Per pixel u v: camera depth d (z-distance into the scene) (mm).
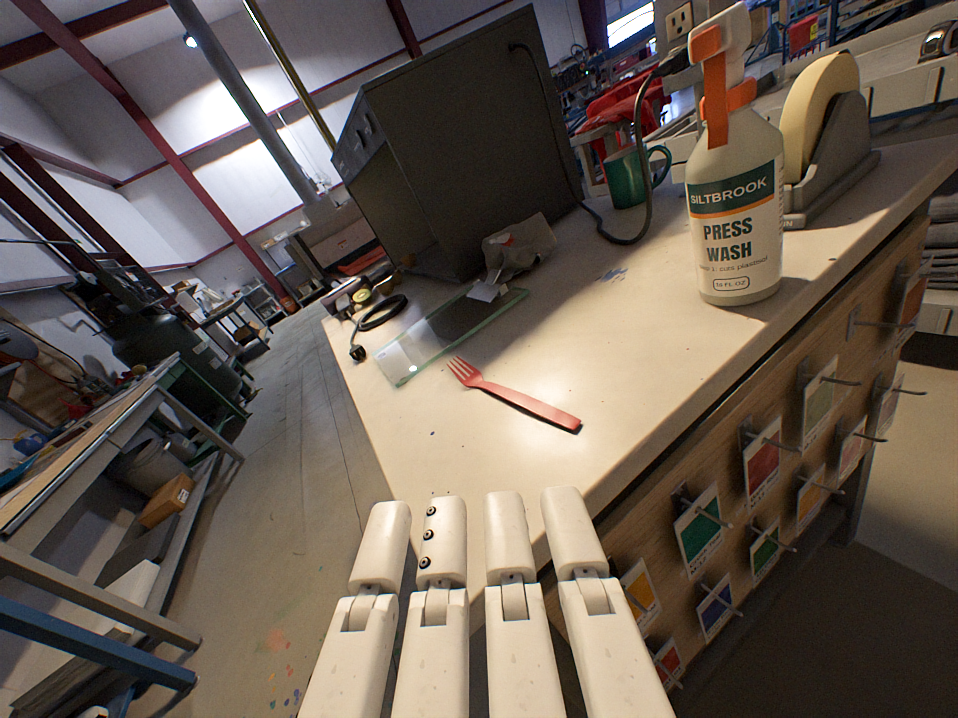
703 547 345
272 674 1217
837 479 493
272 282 7967
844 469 493
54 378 2438
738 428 336
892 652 670
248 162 7361
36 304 2892
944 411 934
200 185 6899
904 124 2215
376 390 549
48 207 4039
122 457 2343
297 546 1681
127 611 1291
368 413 500
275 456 2566
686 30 450
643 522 309
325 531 1675
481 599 230
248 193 7512
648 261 478
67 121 6101
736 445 349
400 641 1107
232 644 1398
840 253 324
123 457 2348
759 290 314
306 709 69
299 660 1213
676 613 410
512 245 662
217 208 7125
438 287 856
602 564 91
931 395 977
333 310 1131
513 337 482
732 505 390
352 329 914
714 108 246
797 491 480
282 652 1267
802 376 368
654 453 273
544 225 646
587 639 74
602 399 315
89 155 6331
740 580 482
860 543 808
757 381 336
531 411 338
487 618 82
